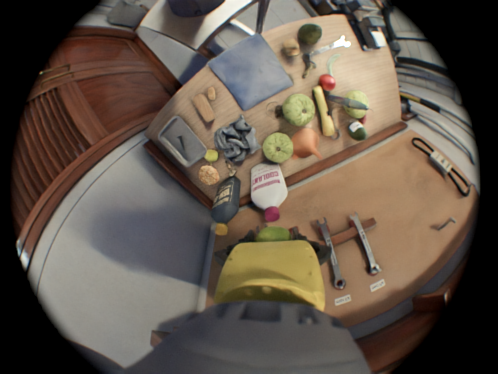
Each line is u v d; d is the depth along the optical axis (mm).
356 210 282
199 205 638
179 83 928
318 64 252
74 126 185
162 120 390
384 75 186
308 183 456
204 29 229
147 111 604
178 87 955
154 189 442
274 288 64
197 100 327
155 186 451
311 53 226
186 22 191
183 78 899
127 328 114
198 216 601
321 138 425
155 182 457
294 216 403
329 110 351
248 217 522
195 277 425
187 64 806
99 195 236
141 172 410
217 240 529
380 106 282
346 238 242
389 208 211
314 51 219
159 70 795
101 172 257
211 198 650
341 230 280
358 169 349
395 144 273
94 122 274
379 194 253
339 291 184
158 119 386
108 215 248
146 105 603
